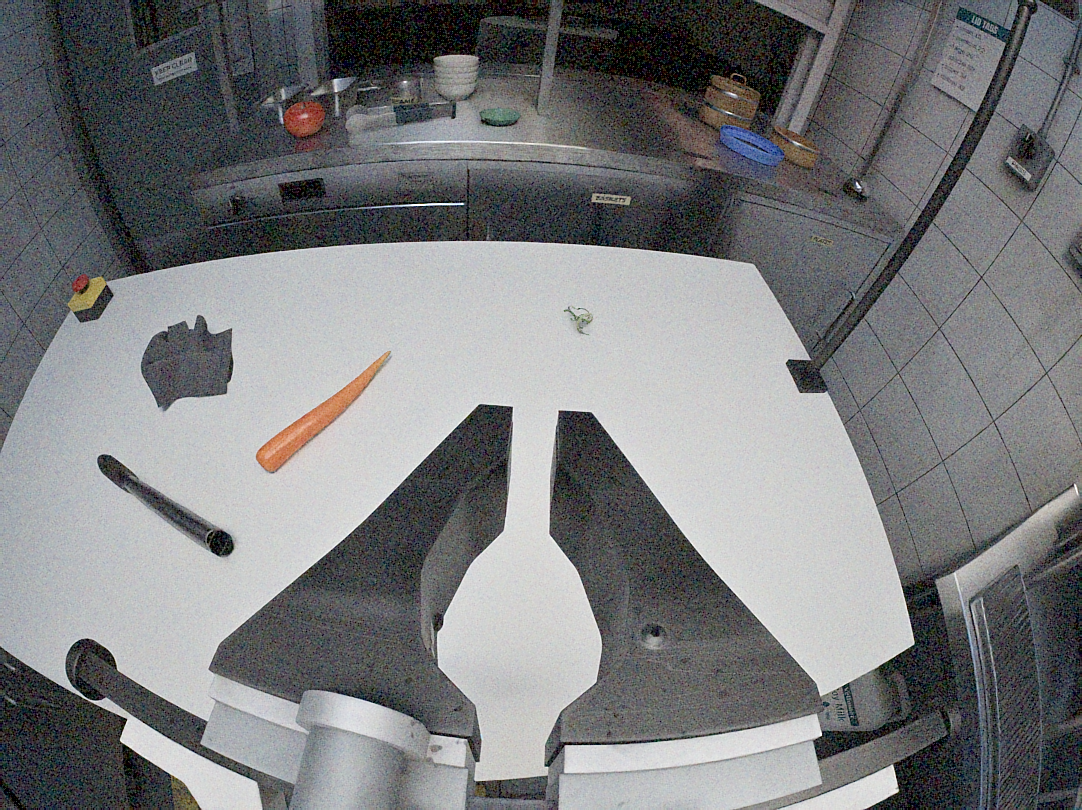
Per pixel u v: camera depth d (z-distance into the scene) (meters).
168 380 0.433
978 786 0.169
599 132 0.763
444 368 0.523
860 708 0.591
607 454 0.095
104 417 0.411
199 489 0.389
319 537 0.386
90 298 0.478
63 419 0.393
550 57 0.700
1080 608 0.270
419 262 0.637
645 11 3.062
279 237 0.767
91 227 0.996
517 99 0.857
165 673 0.268
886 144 0.810
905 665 0.788
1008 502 0.564
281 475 0.417
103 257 1.113
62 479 0.345
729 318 0.646
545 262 0.667
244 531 0.374
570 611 0.377
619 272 0.675
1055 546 0.369
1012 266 0.524
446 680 0.051
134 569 0.318
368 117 0.652
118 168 0.940
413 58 2.317
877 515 0.464
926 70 0.576
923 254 0.808
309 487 0.414
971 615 0.316
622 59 1.876
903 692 0.530
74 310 0.472
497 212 0.829
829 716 0.675
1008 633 0.290
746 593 0.398
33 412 0.383
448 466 0.088
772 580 0.407
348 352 0.522
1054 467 0.435
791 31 0.892
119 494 0.360
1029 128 0.328
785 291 1.053
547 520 0.428
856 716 0.594
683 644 0.057
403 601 0.061
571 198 0.815
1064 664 0.227
